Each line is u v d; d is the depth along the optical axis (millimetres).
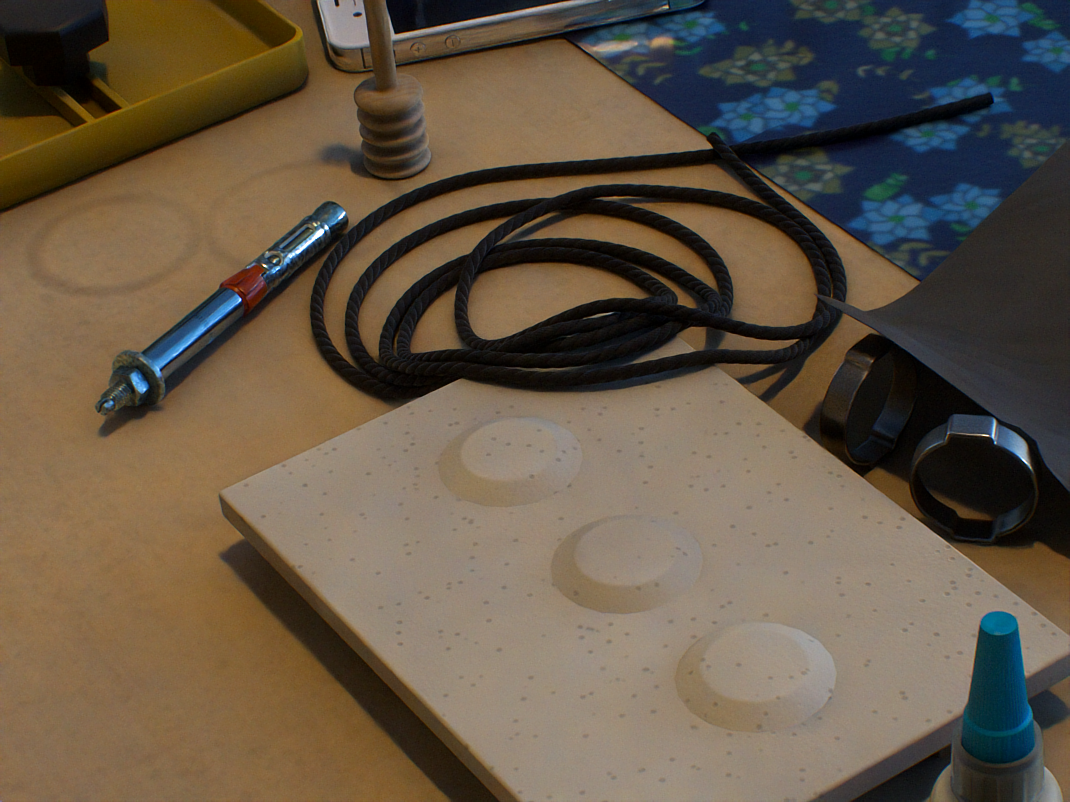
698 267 801
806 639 643
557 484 696
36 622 705
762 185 824
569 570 668
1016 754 560
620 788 613
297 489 705
